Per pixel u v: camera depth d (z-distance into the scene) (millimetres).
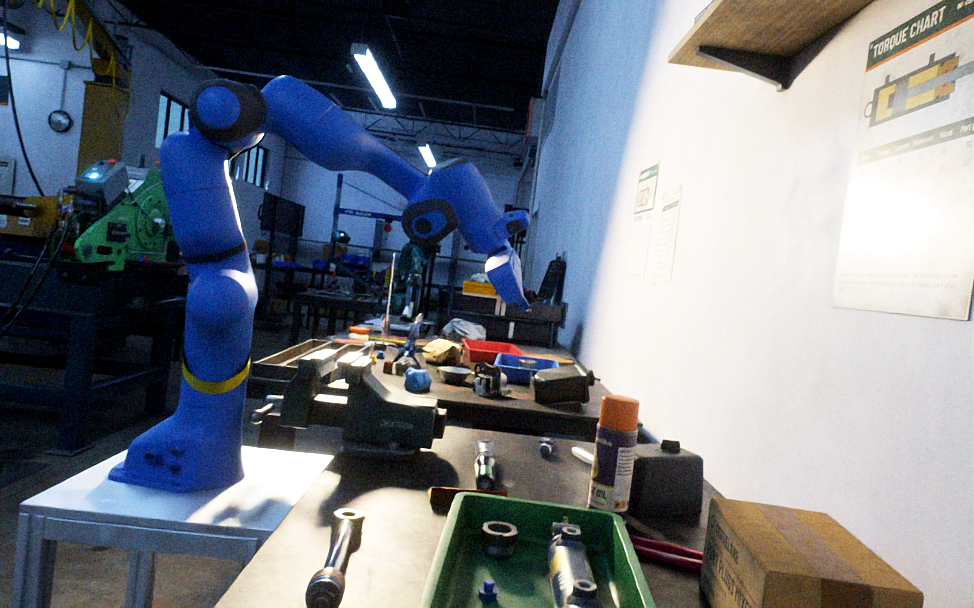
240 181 15022
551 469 1316
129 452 1179
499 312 3524
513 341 3646
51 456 3567
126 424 4301
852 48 1118
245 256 1249
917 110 918
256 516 1082
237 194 14939
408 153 18006
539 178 8404
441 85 11771
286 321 11131
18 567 1028
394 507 1014
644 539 980
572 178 4849
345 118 1207
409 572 811
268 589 732
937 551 782
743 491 1323
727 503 849
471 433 1521
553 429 1891
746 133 1544
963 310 784
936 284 836
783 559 686
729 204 1594
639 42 2966
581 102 4885
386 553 854
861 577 665
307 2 7549
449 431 1514
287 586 743
